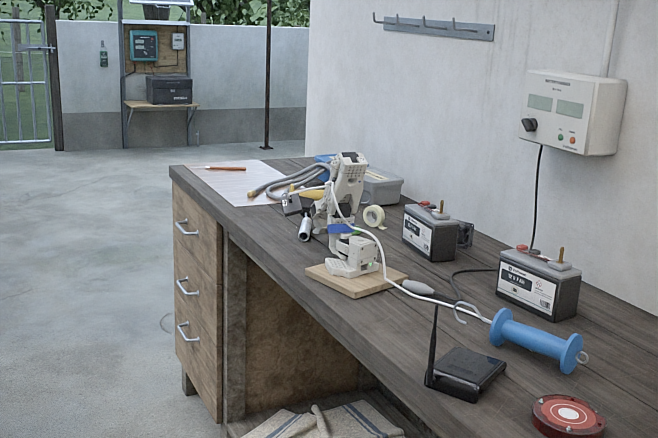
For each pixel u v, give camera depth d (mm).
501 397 1041
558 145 1422
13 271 3617
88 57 6227
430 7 1921
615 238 1427
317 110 2613
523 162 1648
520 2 1609
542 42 1558
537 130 1471
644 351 1206
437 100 1931
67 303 3279
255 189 2042
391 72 2129
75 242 4076
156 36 6336
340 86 2432
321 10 2509
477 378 1036
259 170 2336
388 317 1289
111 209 4726
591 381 1098
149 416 2433
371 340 1198
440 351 1171
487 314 1322
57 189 5136
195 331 2267
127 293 3419
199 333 2225
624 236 1406
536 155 1607
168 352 2875
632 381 1104
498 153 1724
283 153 6708
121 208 4759
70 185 5258
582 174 1490
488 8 1709
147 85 6402
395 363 1126
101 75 6319
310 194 1920
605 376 1116
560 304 1289
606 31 1367
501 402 1027
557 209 1564
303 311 2163
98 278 3581
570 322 1305
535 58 1582
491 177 1756
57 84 6181
